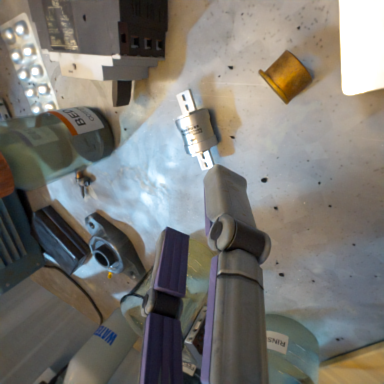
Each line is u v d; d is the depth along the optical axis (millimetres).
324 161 169
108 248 331
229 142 198
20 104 325
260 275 66
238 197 84
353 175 164
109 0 139
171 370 81
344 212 178
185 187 244
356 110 147
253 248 68
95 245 347
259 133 183
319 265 207
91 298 515
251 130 185
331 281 209
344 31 129
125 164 274
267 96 169
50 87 278
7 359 510
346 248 189
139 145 250
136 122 238
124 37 152
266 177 196
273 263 231
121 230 339
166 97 209
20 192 456
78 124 225
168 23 180
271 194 200
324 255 201
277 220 208
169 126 221
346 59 133
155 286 102
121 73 181
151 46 176
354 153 158
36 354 520
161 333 90
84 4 149
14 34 267
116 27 145
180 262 116
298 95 159
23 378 480
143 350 84
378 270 184
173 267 111
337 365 235
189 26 174
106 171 297
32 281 695
